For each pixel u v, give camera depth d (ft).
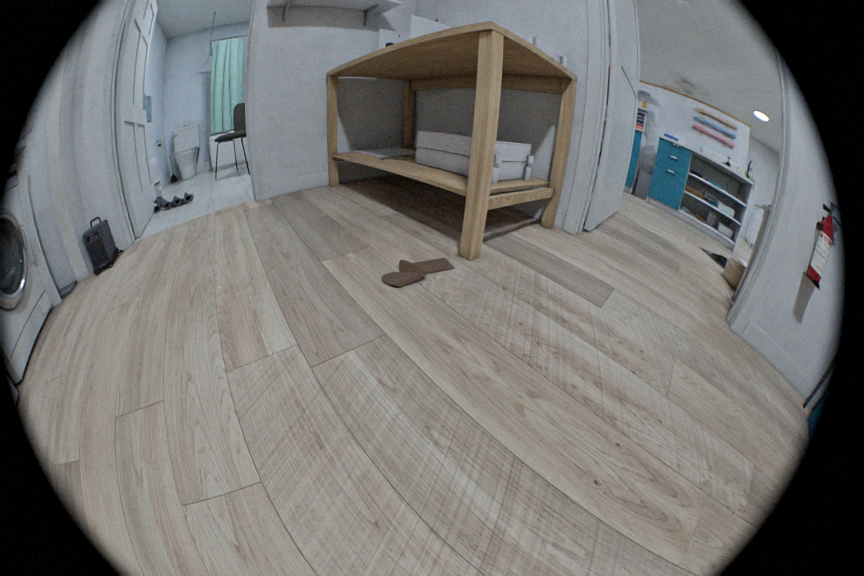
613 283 2.686
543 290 2.509
